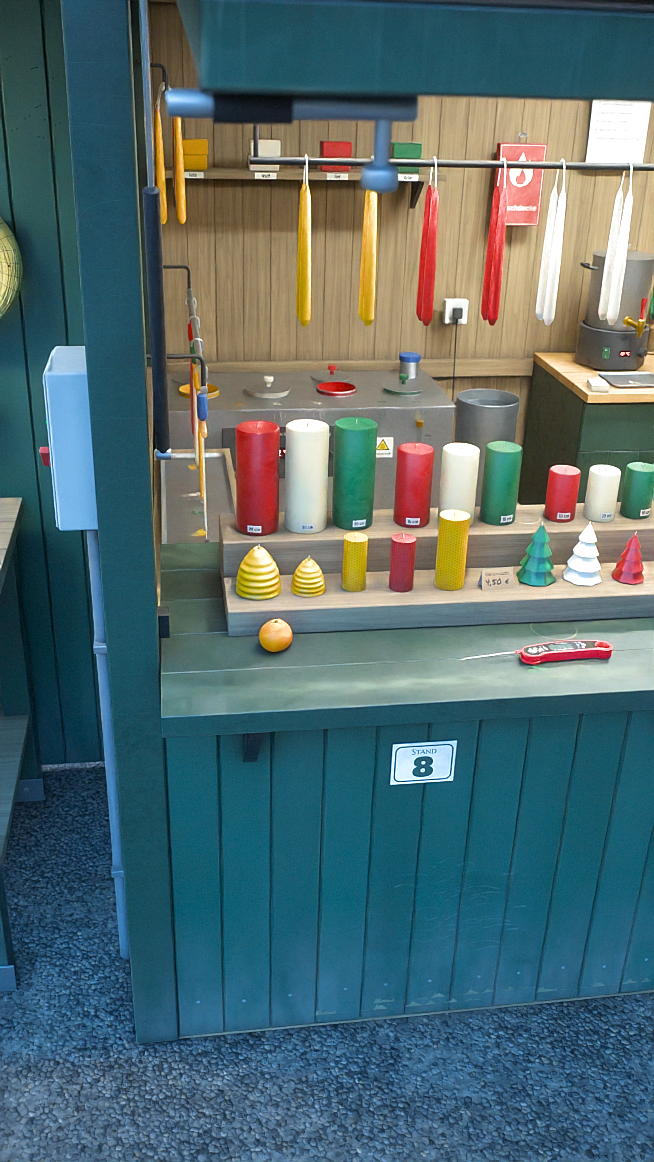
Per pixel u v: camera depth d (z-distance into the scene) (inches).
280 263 146.94
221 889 79.15
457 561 75.27
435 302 152.43
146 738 71.84
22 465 101.53
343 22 16.90
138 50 130.90
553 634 74.85
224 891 79.09
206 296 147.52
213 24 16.67
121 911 90.48
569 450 144.23
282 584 76.51
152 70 134.21
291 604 73.72
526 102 142.05
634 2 17.25
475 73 17.58
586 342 146.63
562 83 17.85
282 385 142.40
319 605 73.69
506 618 75.85
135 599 67.13
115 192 56.37
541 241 150.65
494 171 145.46
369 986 85.61
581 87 17.93
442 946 84.80
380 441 139.30
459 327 154.54
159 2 130.88
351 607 73.69
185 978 82.41
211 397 139.12
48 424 68.26
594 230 150.98
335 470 77.58
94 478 63.36
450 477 78.05
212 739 72.92
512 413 145.25
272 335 151.22
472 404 144.35
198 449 106.44
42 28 85.74
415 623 74.97
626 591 76.88
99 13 52.58
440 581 76.23
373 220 65.73
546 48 17.52
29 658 110.77
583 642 72.40
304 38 16.95
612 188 148.70
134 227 57.29
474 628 75.36
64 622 109.52
